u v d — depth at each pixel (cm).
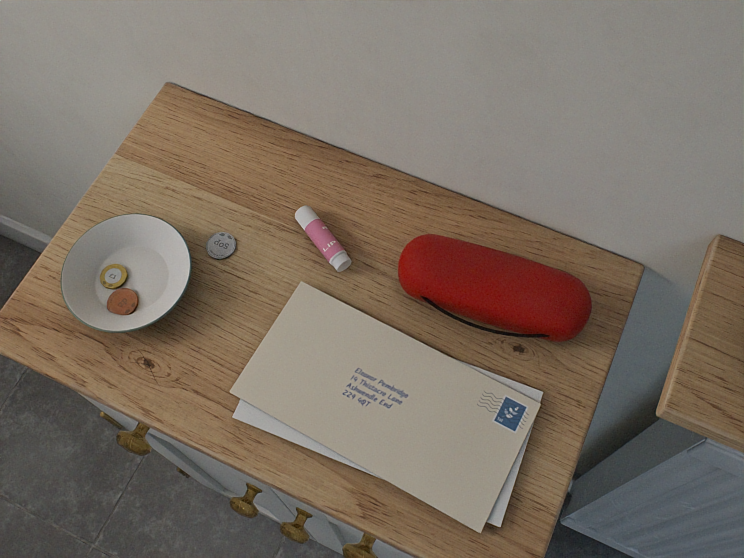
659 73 45.5
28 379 146.0
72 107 88.9
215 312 62.5
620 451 96.3
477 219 65.8
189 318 62.3
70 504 135.9
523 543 54.5
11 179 125.9
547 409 58.6
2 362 147.5
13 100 95.2
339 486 56.4
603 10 43.4
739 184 50.7
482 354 60.6
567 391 59.2
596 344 60.8
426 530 54.9
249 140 69.7
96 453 139.7
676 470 75.5
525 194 62.9
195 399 59.4
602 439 107.2
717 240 55.6
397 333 60.6
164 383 60.0
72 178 111.4
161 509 135.2
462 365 59.4
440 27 50.4
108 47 72.7
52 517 135.0
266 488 76.5
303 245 65.0
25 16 74.7
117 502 136.1
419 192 67.1
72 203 122.3
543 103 52.4
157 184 67.9
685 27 41.9
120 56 73.2
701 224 56.1
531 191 62.2
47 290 63.6
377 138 65.6
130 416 59.4
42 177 117.4
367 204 66.6
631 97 48.2
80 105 87.4
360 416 57.8
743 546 86.8
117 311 61.6
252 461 57.3
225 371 60.3
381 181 67.6
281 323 61.2
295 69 62.1
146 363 60.7
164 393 59.7
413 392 58.5
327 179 67.8
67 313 62.7
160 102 71.8
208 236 65.6
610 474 96.5
